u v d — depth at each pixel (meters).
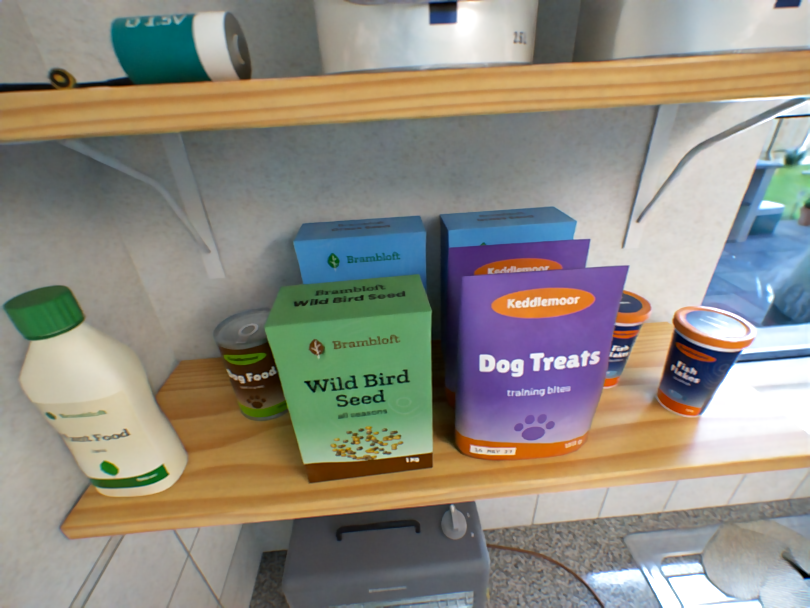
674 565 0.743
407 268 0.410
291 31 0.370
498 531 0.816
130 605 0.418
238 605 0.674
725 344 0.347
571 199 0.474
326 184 0.444
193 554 0.546
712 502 0.832
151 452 0.337
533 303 0.303
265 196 0.446
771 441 0.377
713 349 0.356
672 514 0.830
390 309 0.283
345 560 0.533
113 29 0.191
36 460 0.330
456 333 0.380
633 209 0.481
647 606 0.688
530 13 0.227
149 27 0.190
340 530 0.546
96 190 0.422
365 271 0.407
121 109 0.185
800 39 0.221
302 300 0.302
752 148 0.459
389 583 0.518
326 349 0.287
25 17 0.351
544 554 0.772
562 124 0.430
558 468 0.362
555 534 0.805
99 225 0.423
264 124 0.193
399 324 0.282
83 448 0.322
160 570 0.472
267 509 0.342
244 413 0.438
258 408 0.424
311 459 0.344
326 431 0.329
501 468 0.365
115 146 0.409
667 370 0.406
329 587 0.514
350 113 0.193
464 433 0.361
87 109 0.184
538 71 0.190
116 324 0.437
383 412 0.325
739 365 0.829
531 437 0.352
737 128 0.341
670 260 0.528
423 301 0.292
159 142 0.410
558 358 0.316
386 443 0.345
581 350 0.316
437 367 0.501
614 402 0.432
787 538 0.771
